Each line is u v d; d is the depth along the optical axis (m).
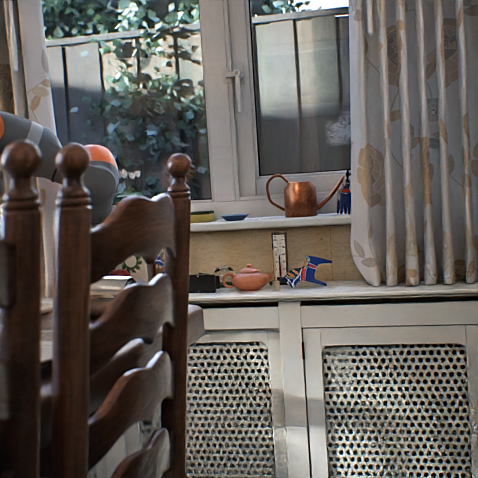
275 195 2.422
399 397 2.014
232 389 2.129
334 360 2.164
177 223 1.220
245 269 2.152
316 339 2.039
